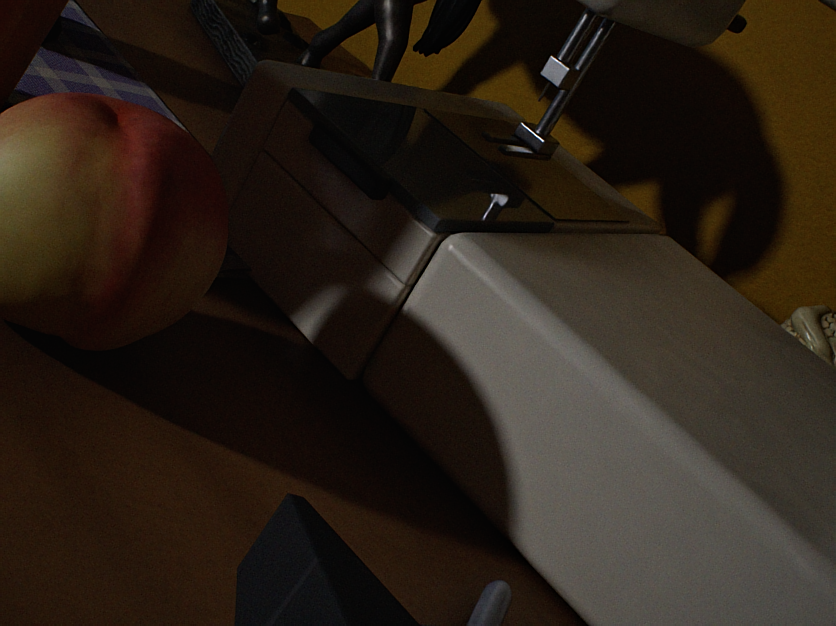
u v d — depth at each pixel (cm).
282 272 44.5
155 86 57.9
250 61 64.1
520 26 79.6
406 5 56.1
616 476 36.2
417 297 40.7
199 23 70.0
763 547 33.5
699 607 34.7
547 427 37.7
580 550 37.1
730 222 71.2
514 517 38.6
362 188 40.8
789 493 35.5
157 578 29.6
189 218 33.2
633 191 75.0
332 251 42.9
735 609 34.1
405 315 41.0
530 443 38.1
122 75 56.4
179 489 33.0
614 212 52.1
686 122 72.6
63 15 59.0
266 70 44.6
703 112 71.9
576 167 55.9
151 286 32.7
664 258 50.5
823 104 67.4
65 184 31.7
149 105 55.0
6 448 30.8
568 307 39.2
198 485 33.6
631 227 52.2
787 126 68.8
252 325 42.9
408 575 35.1
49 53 54.0
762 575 33.5
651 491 35.5
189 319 41.0
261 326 43.2
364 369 42.7
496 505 39.0
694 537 34.7
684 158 72.8
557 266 42.2
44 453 31.4
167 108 56.0
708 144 71.8
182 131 35.1
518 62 79.8
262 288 45.2
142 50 61.2
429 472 40.7
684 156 72.8
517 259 40.6
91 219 31.8
